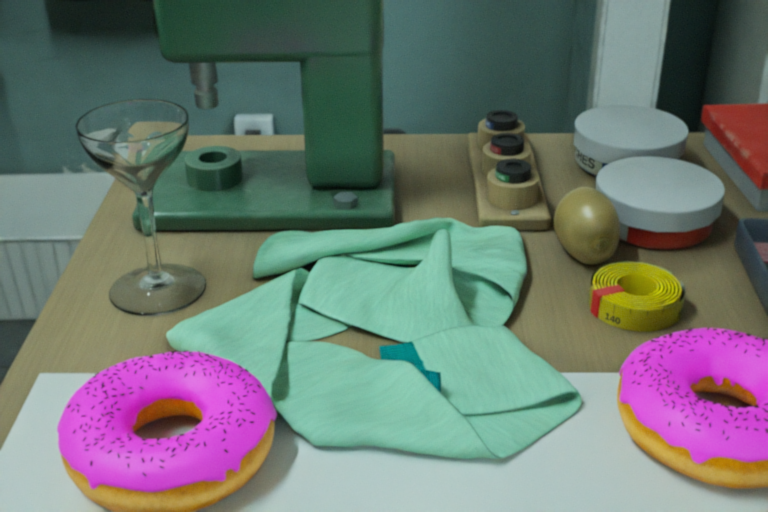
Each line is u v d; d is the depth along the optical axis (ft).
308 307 2.030
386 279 2.105
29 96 7.312
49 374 1.845
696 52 7.066
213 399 1.616
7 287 6.985
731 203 2.414
